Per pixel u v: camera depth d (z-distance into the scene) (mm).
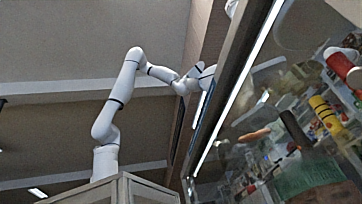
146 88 3017
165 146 5132
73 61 2669
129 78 971
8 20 2129
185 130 3400
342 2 187
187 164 873
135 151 5035
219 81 482
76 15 2220
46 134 3801
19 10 2075
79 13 2209
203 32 2015
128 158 5272
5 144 3804
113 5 2211
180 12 2418
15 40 2308
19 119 3343
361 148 409
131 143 4681
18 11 2080
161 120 4165
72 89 2796
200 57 2196
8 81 2722
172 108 3910
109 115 871
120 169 5469
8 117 3258
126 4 2228
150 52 2789
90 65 2770
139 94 3091
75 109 3410
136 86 2972
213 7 1778
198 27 2151
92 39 2476
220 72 463
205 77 763
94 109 3501
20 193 5727
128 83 961
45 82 2813
